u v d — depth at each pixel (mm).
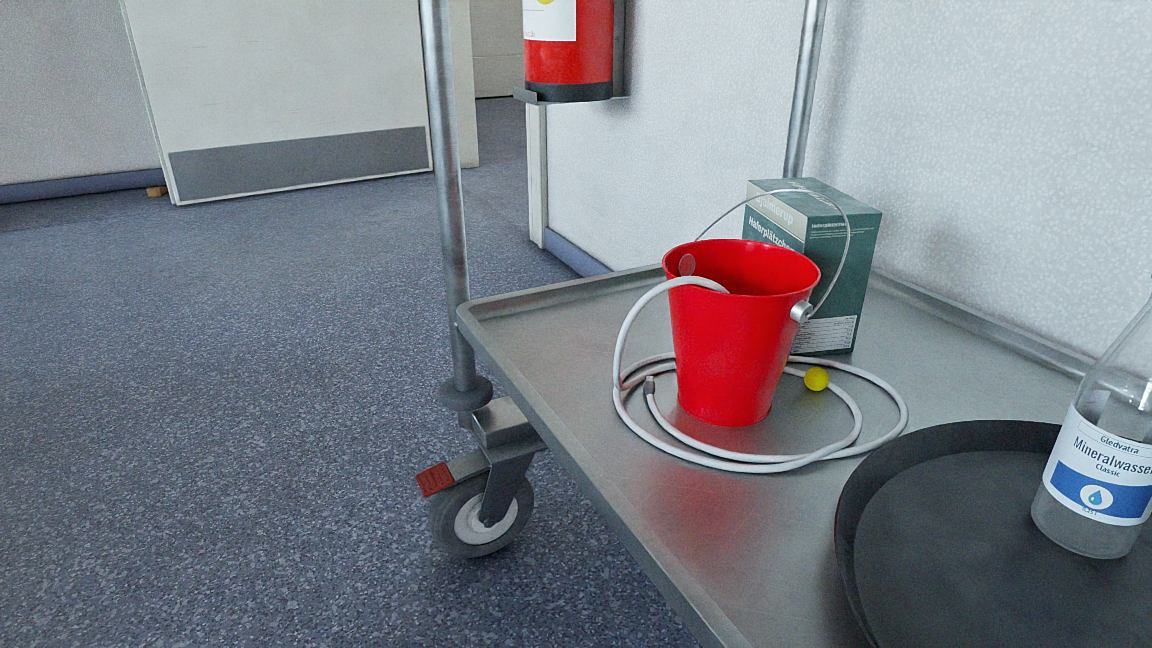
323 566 771
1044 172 619
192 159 2012
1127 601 357
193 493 882
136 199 2132
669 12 1078
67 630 687
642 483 453
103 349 1236
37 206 2070
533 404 511
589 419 521
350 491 888
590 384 567
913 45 711
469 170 2458
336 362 1195
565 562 779
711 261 546
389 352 1229
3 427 1011
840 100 813
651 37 1136
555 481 908
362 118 2227
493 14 3910
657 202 1225
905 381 571
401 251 1700
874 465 443
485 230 1848
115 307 1401
